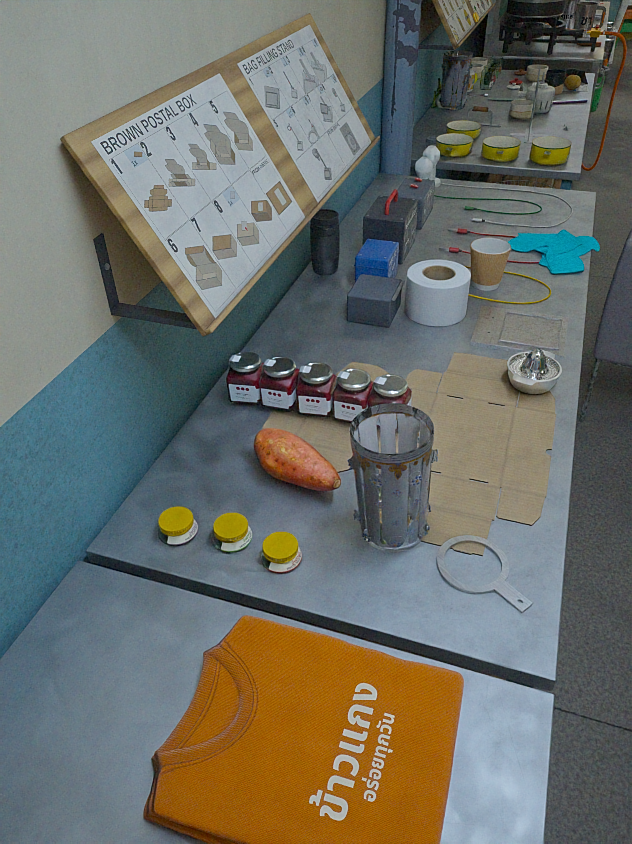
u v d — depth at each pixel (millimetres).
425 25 2926
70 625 1048
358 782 824
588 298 3417
